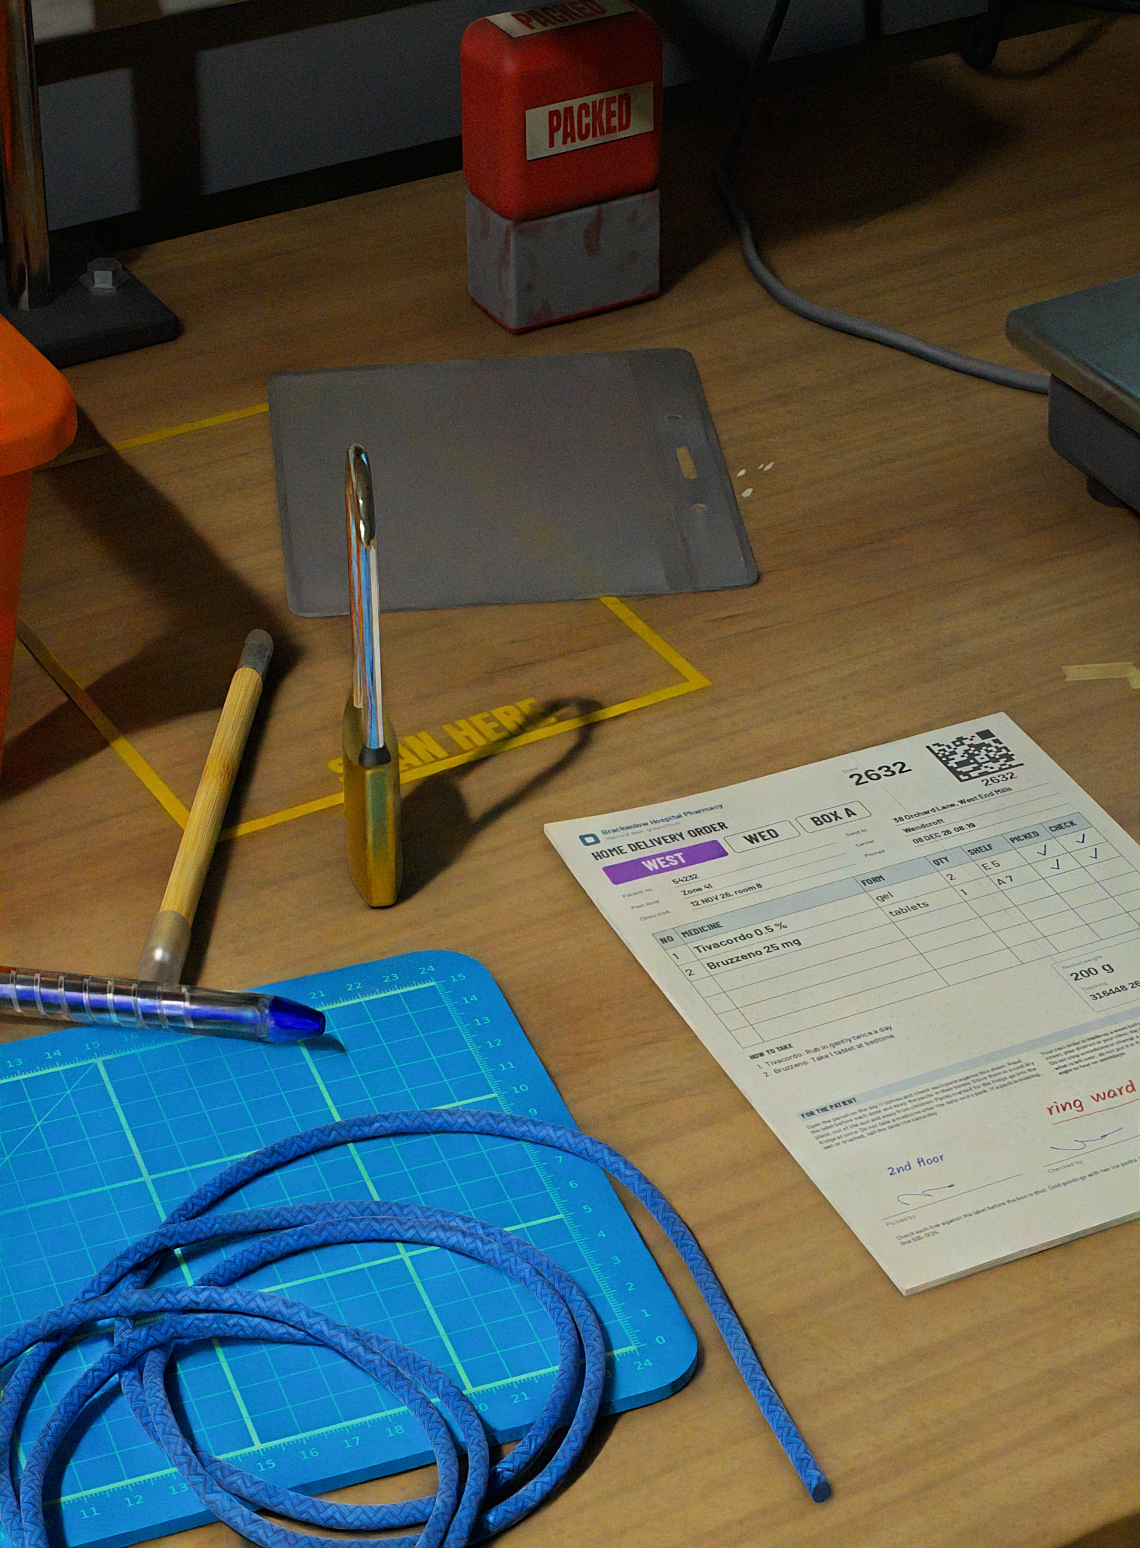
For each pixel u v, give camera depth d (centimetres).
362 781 101.7
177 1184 92.8
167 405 127.3
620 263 133.1
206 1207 91.8
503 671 113.7
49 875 104.4
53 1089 95.8
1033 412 128.1
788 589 118.0
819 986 100.5
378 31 142.2
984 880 104.7
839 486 123.6
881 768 109.3
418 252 137.4
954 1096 96.7
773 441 126.0
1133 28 156.3
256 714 111.4
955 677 113.9
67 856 105.2
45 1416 85.9
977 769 109.3
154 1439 84.9
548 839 106.3
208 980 100.5
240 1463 84.8
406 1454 85.1
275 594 117.2
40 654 113.9
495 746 110.1
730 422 127.1
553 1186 93.0
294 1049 97.4
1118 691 113.4
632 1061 98.0
